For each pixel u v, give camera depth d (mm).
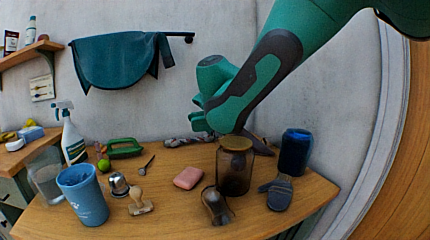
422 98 111
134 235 241
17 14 287
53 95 526
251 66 200
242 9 680
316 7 121
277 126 676
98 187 260
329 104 399
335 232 309
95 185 249
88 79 486
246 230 263
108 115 651
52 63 480
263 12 645
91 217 229
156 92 689
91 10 488
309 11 130
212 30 676
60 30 461
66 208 259
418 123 128
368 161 250
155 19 593
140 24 582
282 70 180
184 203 348
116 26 553
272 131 715
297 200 327
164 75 678
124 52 499
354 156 310
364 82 268
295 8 139
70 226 212
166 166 519
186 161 556
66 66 526
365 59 249
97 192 251
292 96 565
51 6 390
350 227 269
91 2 473
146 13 573
